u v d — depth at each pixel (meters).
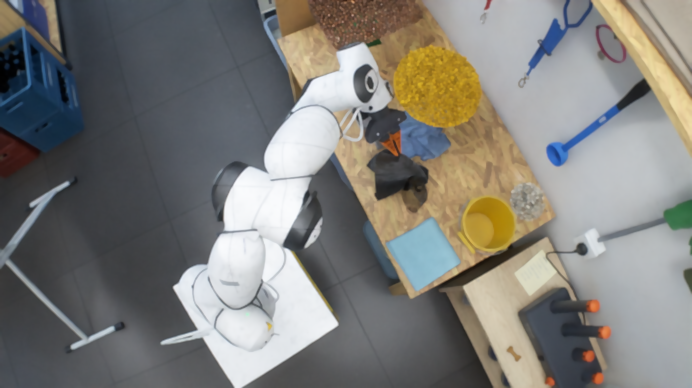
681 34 0.474
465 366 1.815
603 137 1.023
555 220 1.441
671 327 0.986
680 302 0.924
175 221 1.952
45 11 2.082
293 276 1.325
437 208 1.414
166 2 2.261
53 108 1.763
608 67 0.891
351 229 1.958
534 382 1.385
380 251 1.933
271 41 2.192
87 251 1.906
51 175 1.997
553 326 1.344
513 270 1.485
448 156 1.458
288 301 1.306
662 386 1.097
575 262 1.412
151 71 2.145
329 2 1.317
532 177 1.446
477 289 1.468
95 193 1.978
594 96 0.988
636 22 0.500
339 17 1.312
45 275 1.867
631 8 0.491
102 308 1.841
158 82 2.129
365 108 1.114
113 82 2.130
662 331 1.032
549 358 1.318
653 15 0.480
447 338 1.845
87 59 2.169
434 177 1.439
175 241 1.930
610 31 0.827
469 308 1.793
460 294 1.807
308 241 0.778
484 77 1.482
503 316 1.445
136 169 2.011
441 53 1.266
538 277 1.476
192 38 2.196
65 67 2.037
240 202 0.756
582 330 1.204
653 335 1.080
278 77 2.139
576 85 1.038
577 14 0.903
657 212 0.918
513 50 1.238
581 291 1.440
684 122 0.463
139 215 1.956
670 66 0.481
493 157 1.461
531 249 1.505
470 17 1.371
